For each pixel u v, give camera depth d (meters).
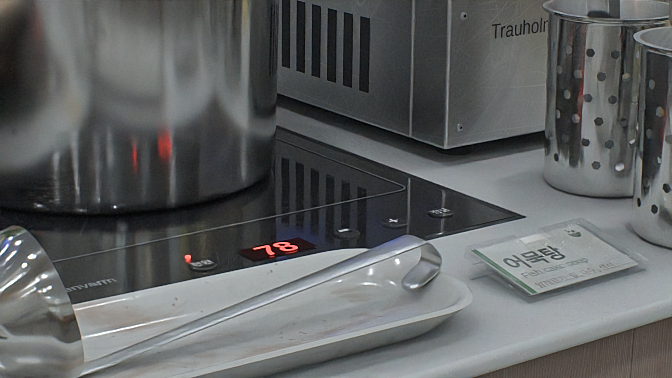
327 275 0.829
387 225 1.010
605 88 1.051
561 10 1.110
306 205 1.054
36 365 0.711
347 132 1.249
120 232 0.992
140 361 0.777
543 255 0.924
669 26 1.054
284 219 1.023
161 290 0.836
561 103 1.073
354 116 1.231
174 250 0.959
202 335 0.811
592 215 1.040
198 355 0.785
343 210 1.044
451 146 1.148
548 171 1.101
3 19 0.984
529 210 1.049
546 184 1.111
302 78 1.282
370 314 0.844
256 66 1.059
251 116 1.064
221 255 0.951
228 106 1.040
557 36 1.065
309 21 1.260
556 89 1.075
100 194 1.013
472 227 1.012
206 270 0.924
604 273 0.914
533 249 0.930
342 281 0.891
